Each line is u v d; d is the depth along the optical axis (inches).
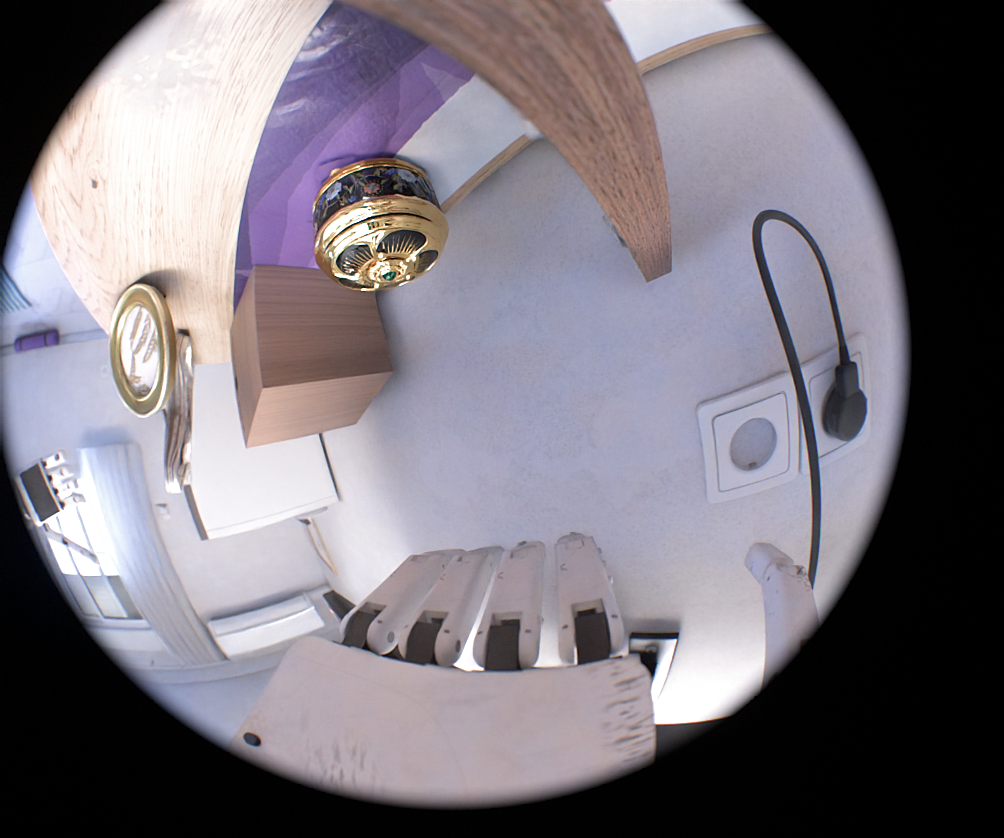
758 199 3.28
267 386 8.56
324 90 3.99
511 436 10.25
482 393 11.11
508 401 10.23
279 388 9.02
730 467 4.40
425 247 7.57
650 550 6.15
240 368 11.23
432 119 5.93
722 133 3.35
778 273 3.36
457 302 11.65
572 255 7.90
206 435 18.78
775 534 2.80
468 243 10.89
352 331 12.05
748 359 4.36
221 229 6.76
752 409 4.05
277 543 52.70
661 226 2.71
